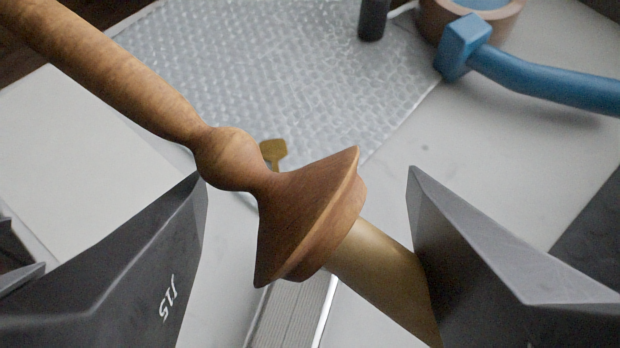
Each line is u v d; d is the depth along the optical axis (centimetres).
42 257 38.6
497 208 41.7
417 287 11.2
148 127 11.0
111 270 8.3
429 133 45.3
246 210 41.0
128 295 8.4
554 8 53.9
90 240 39.4
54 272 8.2
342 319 36.8
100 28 148.6
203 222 12.3
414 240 12.0
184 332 36.1
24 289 7.8
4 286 24.1
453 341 10.2
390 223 40.8
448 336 10.4
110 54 10.7
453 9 45.6
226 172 10.9
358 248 11.1
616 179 43.0
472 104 47.1
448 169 43.5
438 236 10.4
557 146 44.9
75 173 42.3
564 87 43.0
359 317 36.9
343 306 37.3
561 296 7.5
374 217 41.0
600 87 42.6
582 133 45.7
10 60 141.6
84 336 7.1
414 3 53.7
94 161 43.0
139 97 10.7
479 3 46.6
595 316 5.8
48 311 7.3
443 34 44.7
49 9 10.6
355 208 10.6
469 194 42.3
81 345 7.1
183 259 10.8
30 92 46.5
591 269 38.9
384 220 40.9
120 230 9.5
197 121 11.2
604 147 45.0
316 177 10.6
